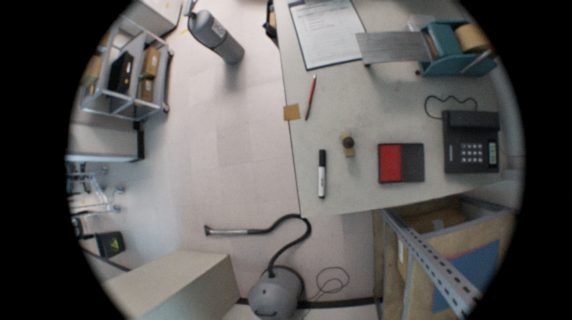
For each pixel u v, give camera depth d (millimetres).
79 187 2363
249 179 1599
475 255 439
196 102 1718
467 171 465
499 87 442
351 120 578
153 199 1830
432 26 386
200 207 1694
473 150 453
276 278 1293
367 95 568
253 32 1618
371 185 565
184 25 1810
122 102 1336
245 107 1614
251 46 1617
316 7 594
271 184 1563
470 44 345
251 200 1595
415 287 481
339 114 584
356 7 570
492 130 419
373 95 564
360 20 565
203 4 1769
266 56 1587
